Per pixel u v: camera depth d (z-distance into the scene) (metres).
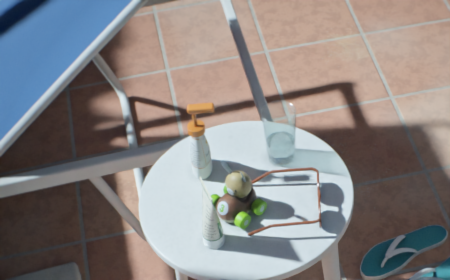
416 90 2.681
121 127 2.626
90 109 2.681
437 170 2.474
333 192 1.833
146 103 2.687
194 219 1.801
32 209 2.438
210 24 2.916
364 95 2.674
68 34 2.003
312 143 1.923
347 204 1.811
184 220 1.800
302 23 2.901
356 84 2.706
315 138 1.932
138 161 2.097
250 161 1.896
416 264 2.275
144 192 1.852
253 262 1.728
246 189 1.754
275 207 1.813
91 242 2.357
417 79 2.711
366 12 2.926
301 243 1.753
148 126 2.624
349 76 2.730
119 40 2.883
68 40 1.990
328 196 1.827
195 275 1.720
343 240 2.331
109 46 2.866
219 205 1.771
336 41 2.837
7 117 2.050
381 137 2.561
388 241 2.305
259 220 1.793
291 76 2.739
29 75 2.060
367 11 2.929
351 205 1.810
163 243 1.765
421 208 2.390
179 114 2.651
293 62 2.780
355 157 2.515
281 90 2.701
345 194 1.828
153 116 2.650
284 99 2.675
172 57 2.818
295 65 2.771
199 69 2.776
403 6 2.941
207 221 1.697
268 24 2.904
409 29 2.864
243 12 2.949
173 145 2.101
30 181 2.057
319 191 1.783
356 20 2.901
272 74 2.748
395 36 2.844
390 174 2.471
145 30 2.910
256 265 1.723
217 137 1.944
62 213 2.425
